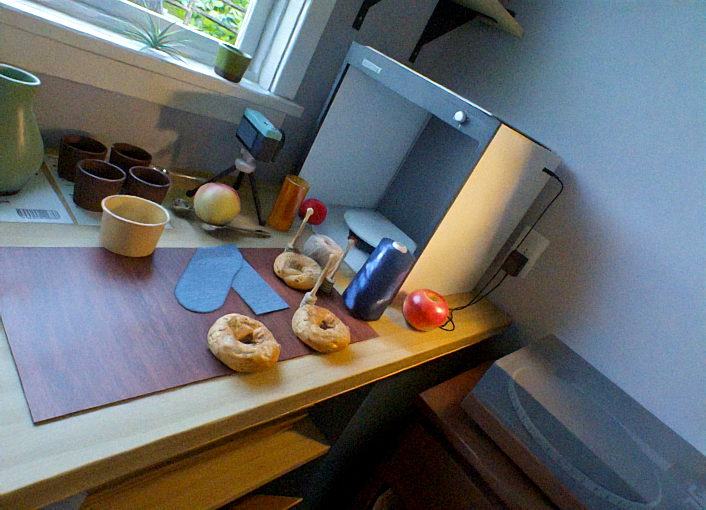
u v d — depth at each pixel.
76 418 0.410
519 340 1.144
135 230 0.614
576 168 1.066
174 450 0.456
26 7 0.653
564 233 1.080
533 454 0.735
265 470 0.791
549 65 1.109
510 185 0.939
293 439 0.877
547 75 1.111
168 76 0.805
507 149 0.830
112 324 0.517
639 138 0.986
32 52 0.688
